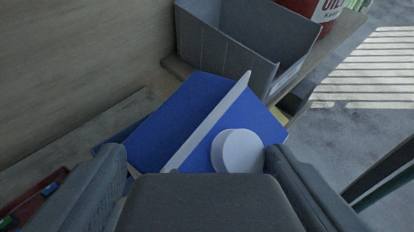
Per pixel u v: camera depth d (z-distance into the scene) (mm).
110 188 128
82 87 487
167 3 523
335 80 1997
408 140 887
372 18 2529
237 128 165
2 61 373
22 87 411
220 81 183
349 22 734
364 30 2409
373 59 2170
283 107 976
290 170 124
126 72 545
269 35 579
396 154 935
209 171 153
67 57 433
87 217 95
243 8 590
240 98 170
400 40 2338
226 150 144
